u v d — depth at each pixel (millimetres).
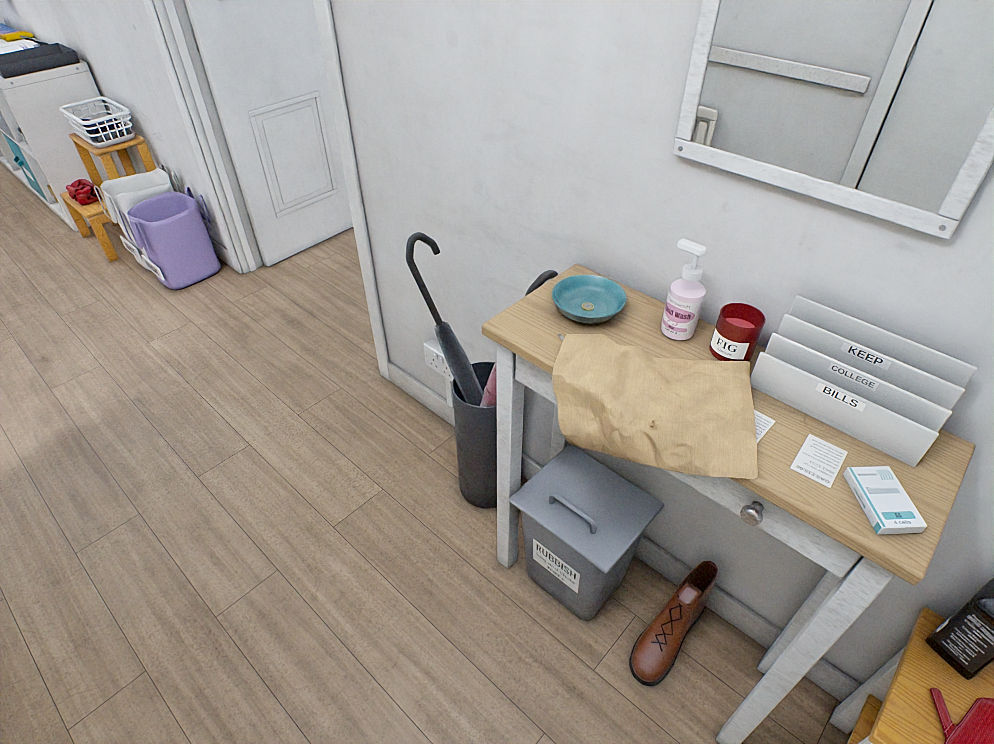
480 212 1401
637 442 926
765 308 1016
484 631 1507
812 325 905
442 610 1549
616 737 1324
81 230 3018
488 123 1240
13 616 1529
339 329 2446
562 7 991
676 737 1322
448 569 1637
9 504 1795
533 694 1393
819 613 891
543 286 1181
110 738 1318
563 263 1298
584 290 1149
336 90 1521
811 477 823
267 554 1672
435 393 2024
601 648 1474
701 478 929
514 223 1340
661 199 1049
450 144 1353
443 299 1702
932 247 794
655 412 909
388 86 1398
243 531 1728
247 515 1769
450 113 1302
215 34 2166
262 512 1777
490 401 1487
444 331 1451
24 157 3090
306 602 1565
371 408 2105
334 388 2182
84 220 3008
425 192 1507
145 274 2769
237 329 2449
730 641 1484
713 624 1517
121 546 1689
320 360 2300
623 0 914
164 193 2610
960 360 841
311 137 2663
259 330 2444
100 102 2903
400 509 1786
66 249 2951
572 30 1000
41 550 1677
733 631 1503
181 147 2518
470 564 1649
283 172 2634
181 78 2186
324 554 1672
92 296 2636
